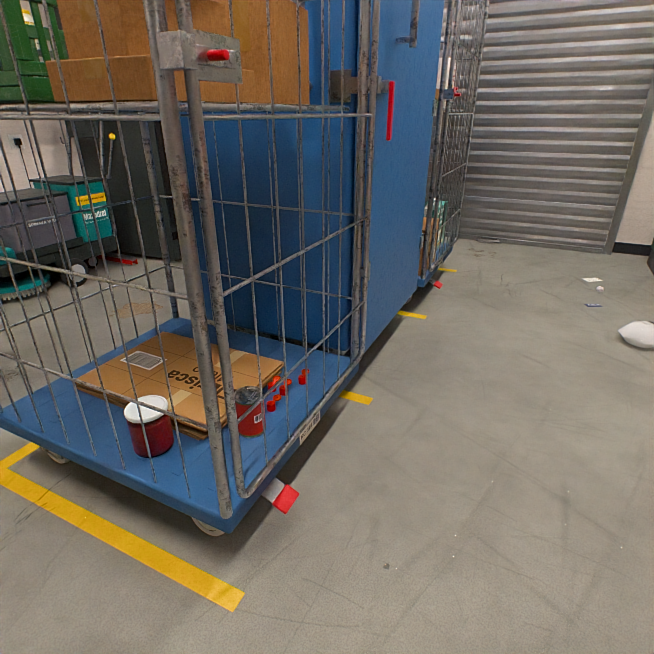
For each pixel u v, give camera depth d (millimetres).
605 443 1366
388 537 1065
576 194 3126
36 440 1142
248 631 873
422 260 2141
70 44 720
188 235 636
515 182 3264
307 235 1453
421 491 1194
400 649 843
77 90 699
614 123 2881
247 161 1442
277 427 1150
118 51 666
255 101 896
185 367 1346
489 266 2936
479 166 3328
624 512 1130
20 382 1683
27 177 2730
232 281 1678
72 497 1179
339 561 1009
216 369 1335
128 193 2916
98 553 1028
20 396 1600
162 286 2612
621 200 3006
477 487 1207
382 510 1138
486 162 3301
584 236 3199
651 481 1225
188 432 1111
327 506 1150
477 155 3304
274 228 1499
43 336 2030
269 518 1116
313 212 1410
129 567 997
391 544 1048
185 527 1092
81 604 922
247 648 845
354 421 1466
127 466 1024
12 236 2293
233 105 717
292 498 1037
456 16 1711
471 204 3453
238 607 915
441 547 1040
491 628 877
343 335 1552
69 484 1220
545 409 1522
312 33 1195
